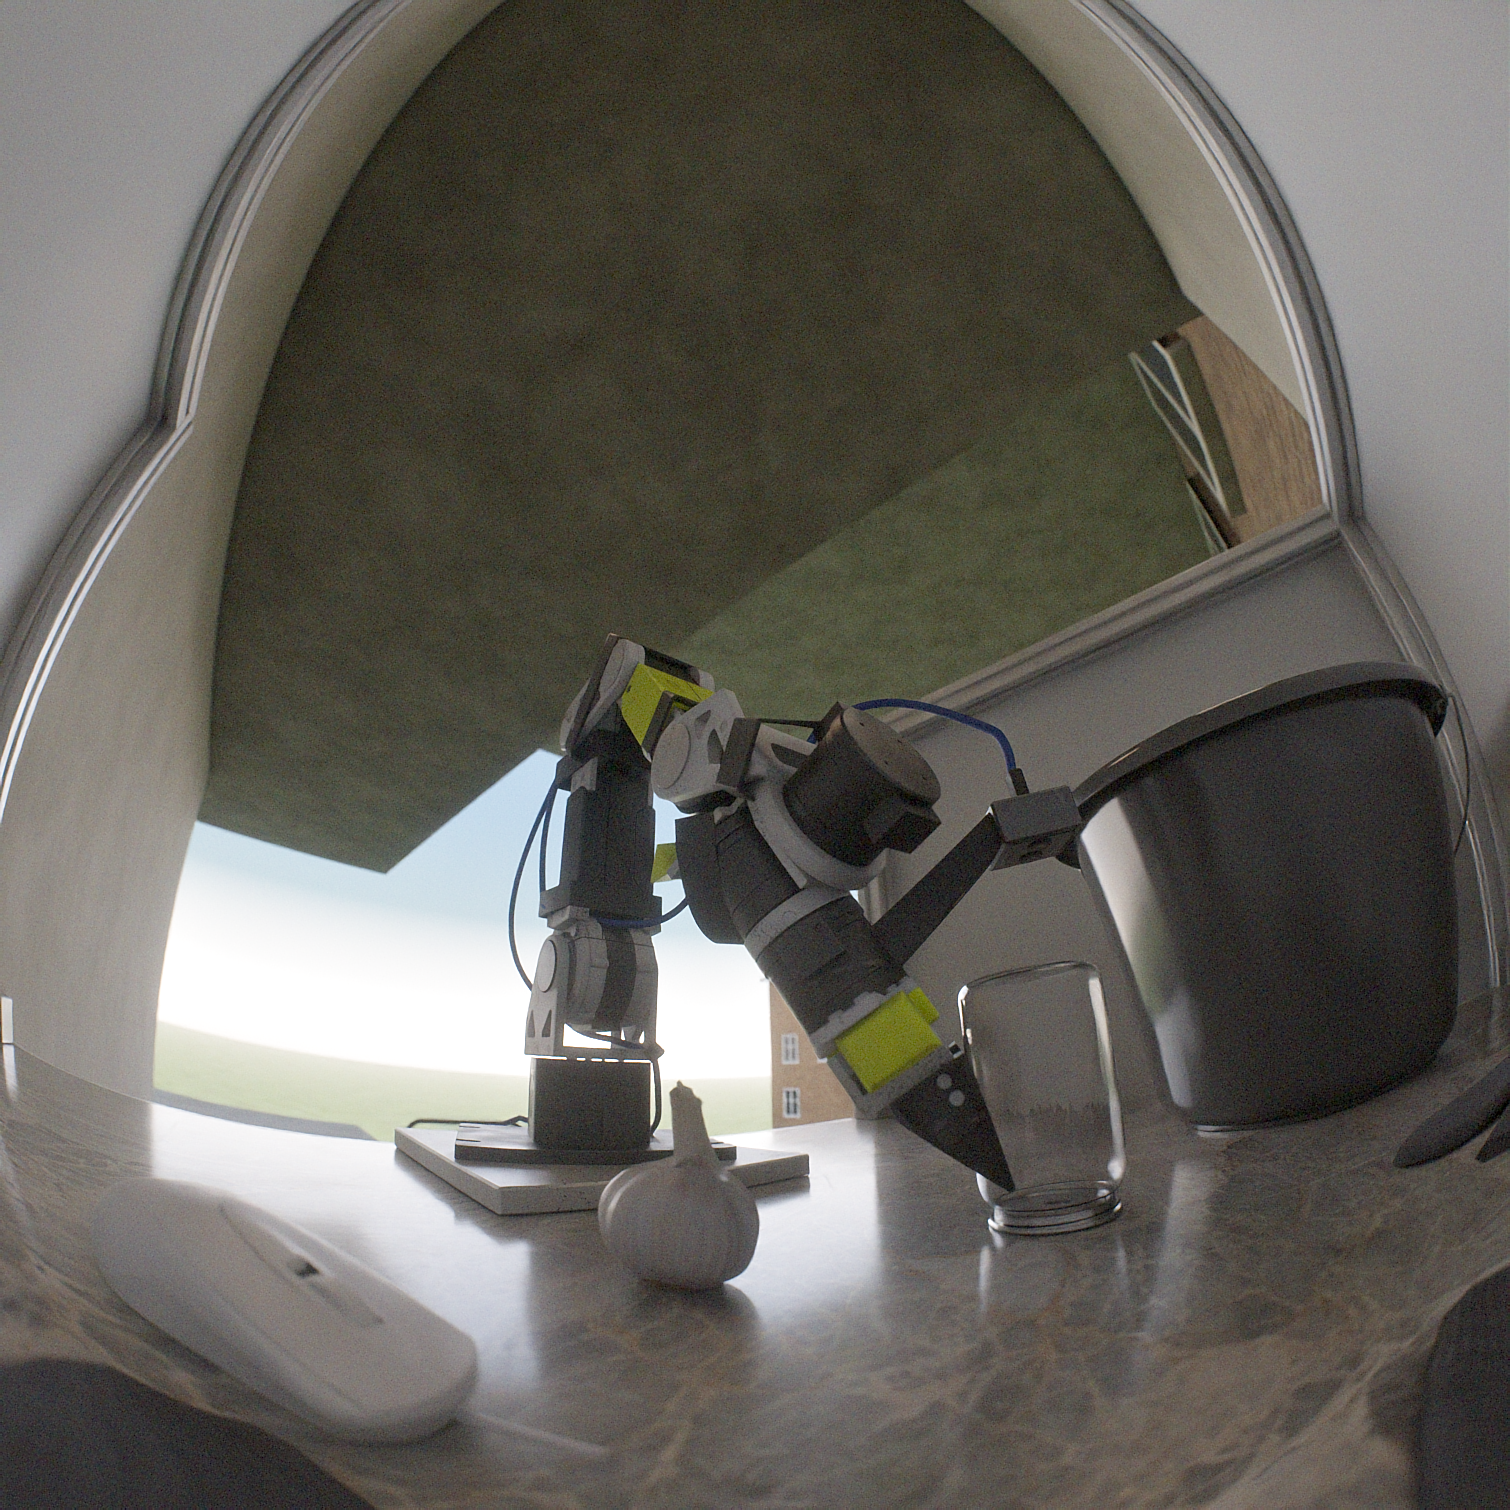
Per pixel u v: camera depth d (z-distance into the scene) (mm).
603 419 1627
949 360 1461
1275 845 276
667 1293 164
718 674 8092
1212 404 2536
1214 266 817
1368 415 334
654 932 452
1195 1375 62
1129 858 364
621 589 2289
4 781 235
